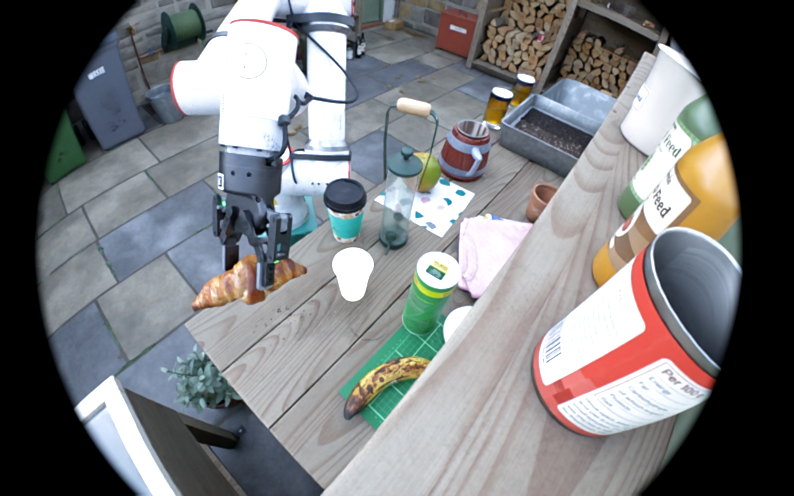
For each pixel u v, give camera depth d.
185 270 1.576
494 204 0.827
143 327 1.359
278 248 0.985
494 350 0.197
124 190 1.896
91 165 2.031
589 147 0.373
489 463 0.156
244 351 0.529
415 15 4.339
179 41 2.521
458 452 0.159
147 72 2.485
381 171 2.227
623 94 0.520
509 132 0.953
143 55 2.367
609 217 0.291
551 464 0.156
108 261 1.551
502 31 3.226
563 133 1.040
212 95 0.399
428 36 4.322
